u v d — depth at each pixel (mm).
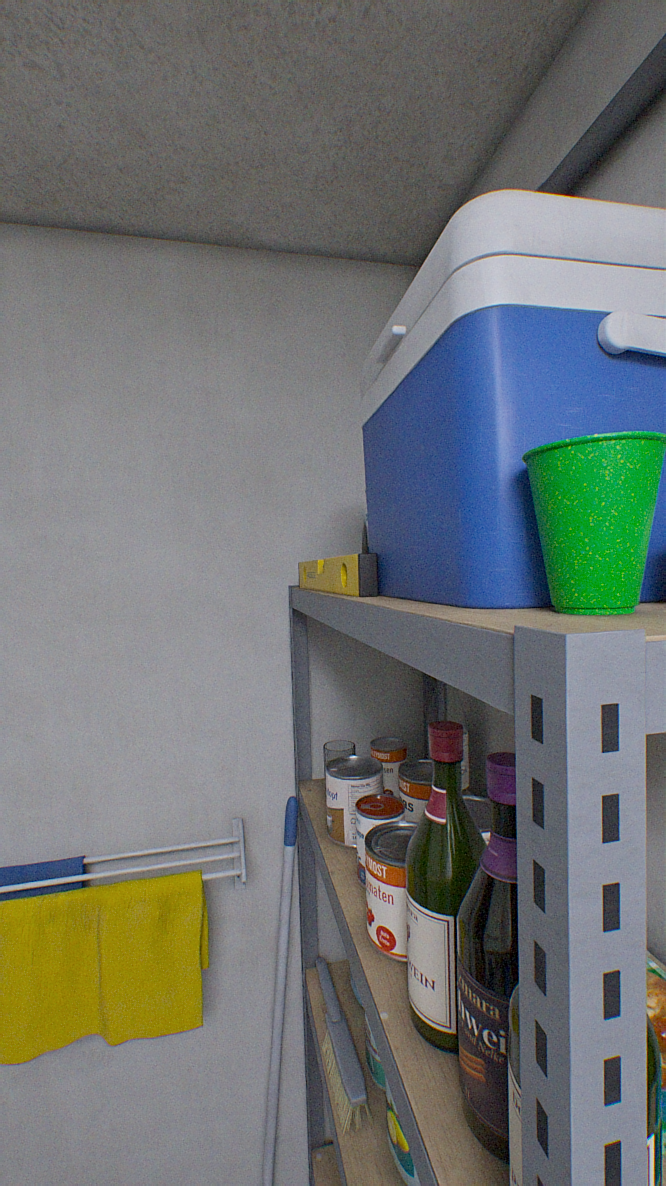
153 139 804
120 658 1057
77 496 1027
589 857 206
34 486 1010
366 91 735
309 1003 1028
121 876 1073
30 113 753
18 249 988
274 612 1123
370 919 609
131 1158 1100
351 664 1167
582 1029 209
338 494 1145
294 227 1020
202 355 1070
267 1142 1056
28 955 845
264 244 1070
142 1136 1103
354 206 966
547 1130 226
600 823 207
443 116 779
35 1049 853
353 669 1168
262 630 1119
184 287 1057
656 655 213
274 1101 1054
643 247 368
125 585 1054
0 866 1022
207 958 952
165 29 643
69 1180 1073
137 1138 1101
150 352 1047
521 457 358
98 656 1047
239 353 1086
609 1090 212
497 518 362
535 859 227
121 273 1030
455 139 822
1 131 782
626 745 208
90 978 900
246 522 1103
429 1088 439
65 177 875
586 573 303
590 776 205
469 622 291
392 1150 746
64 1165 1070
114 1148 1091
